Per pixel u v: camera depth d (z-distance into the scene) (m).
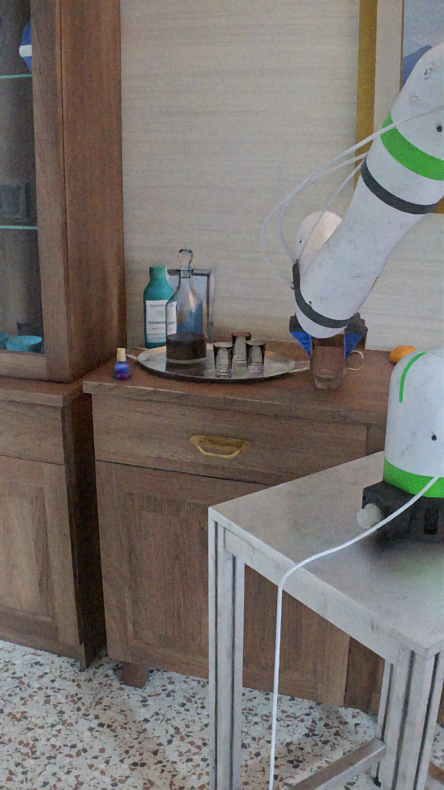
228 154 1.888
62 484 1.844
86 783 1.650
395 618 0.890
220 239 1.960
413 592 0.941
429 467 1.035
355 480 1.250
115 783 1.654
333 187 1.836
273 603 1.707
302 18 1.737
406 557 1.021
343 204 1.841
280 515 1.136
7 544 1.958
